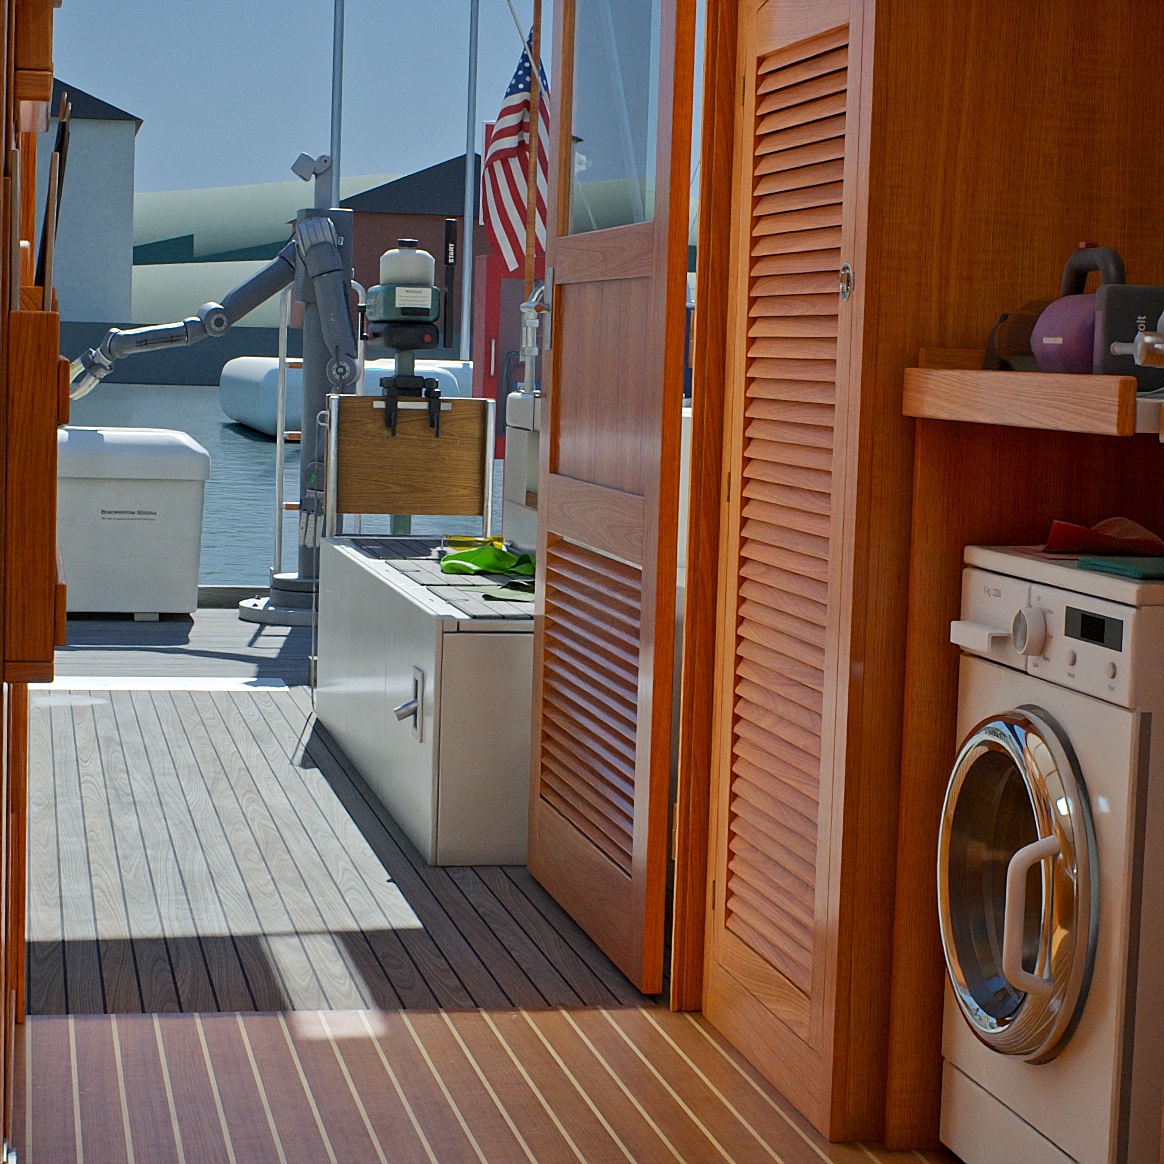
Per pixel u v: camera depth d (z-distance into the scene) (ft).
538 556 15.237
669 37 12.264
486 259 29.867
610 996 12.655
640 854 12.625
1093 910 8.890
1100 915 8.753
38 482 4.666
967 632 9.751
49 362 4.650
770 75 11.606
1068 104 10.194
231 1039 11.642
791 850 11.002
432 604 16.307
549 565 14.974
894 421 10.169
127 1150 9.989
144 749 19.790
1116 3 10.195
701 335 12.126
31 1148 9.969
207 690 23.247
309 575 29.401
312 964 13.107
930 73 10.070
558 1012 12.315
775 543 11.300
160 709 21.957
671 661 12.429
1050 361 9.169
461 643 15.585
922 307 10.150
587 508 13.923
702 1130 10.503
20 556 4.671
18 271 4.723
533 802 15.288
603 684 13.521
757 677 11.567
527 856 15.448
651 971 12.551
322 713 21.371
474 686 15.625
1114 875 8.646
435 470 22.300
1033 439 10.145
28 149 11.454
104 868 15.302
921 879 10.219
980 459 10.109
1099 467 10.211
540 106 22.081
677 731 14.268
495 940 13.778
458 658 15.590
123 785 18.166
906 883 10.208
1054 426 8.576
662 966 12.562
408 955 13.372
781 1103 10.920
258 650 26.388
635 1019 12.231
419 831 16.061
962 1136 10.024
